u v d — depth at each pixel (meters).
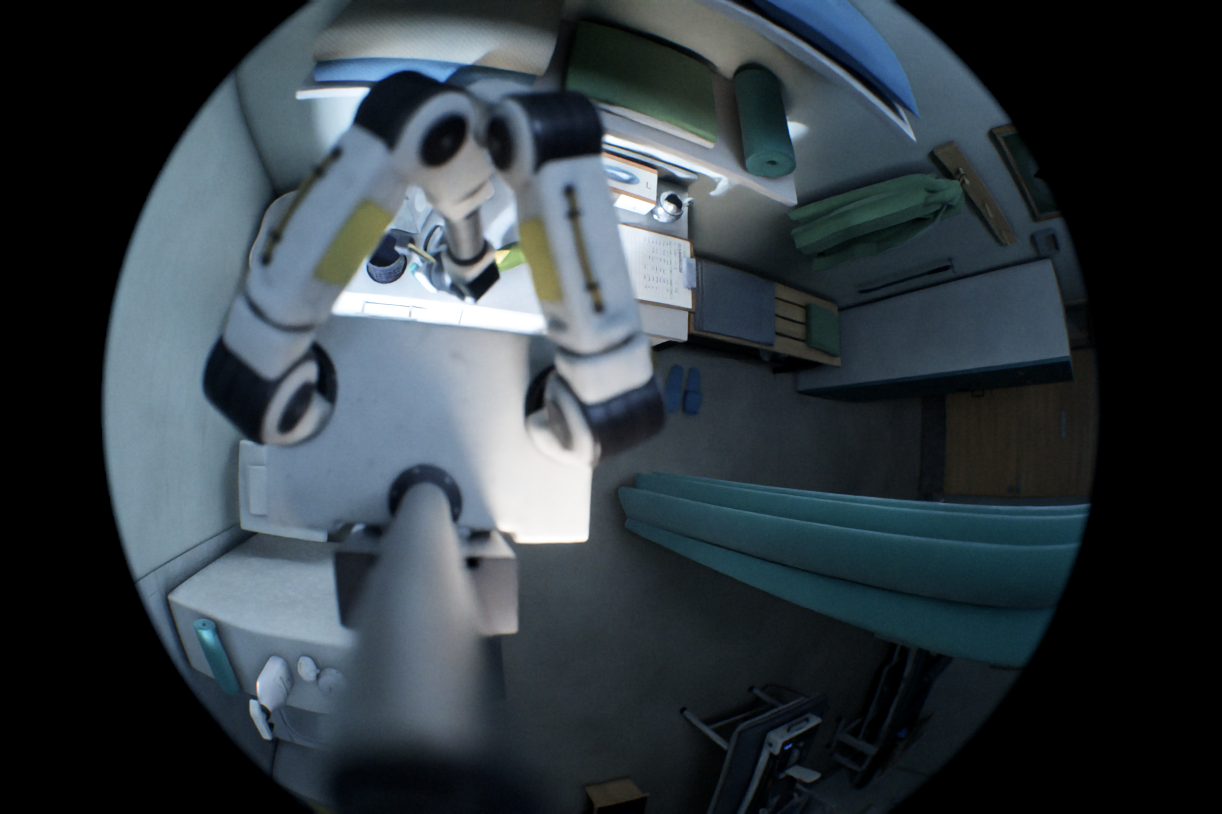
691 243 1.204
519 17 0.435
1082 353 1.460
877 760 2.144
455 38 0.407
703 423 2.233
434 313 1.094
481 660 0.106
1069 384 1.655
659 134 0.665
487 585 0.406
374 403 0.457
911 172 0.907
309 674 0.626
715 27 0.601
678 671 2.102
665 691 2.065
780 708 1.773
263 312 0.259
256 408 0.278
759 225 1.449
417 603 0.121
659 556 2.092
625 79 0.605
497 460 0.509
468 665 0.095
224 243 0.862
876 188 0.978
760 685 2.335
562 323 0.371
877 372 1.945
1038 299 1.013
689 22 0.599
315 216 0.254
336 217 0.256
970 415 2.714
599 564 1.969
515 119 0.280
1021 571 0.341
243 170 0.821
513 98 0.281
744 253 1.702
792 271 1.812
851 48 0.355
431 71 0.467
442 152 0.288
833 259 1.359
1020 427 2.194
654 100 0.623
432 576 0.153
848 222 1.092
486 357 0.511
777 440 2.434
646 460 2.093
